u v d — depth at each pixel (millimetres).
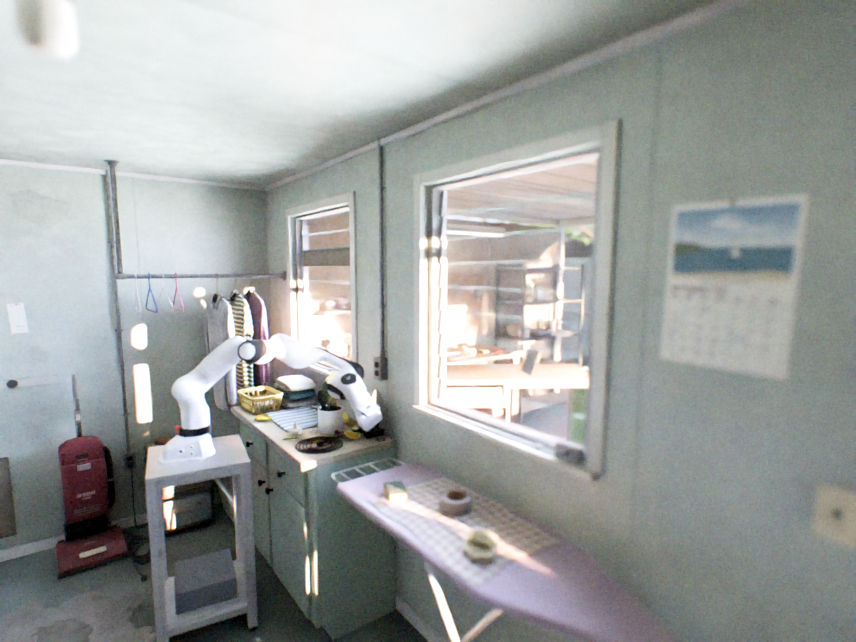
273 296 3361
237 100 1631
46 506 2760
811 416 953
